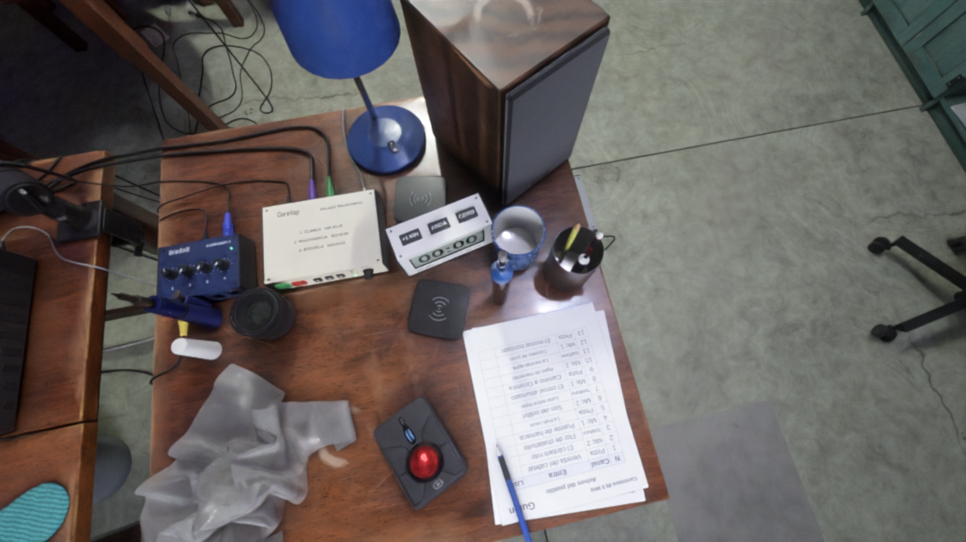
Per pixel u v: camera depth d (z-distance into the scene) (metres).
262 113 1.605
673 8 1.781
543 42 0.425
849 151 1.572
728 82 1.665
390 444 0.538
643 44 1.720
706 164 1.551
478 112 0.480
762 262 1.435
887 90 1.659
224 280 0.580
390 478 0.546
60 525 0.524
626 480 0.546
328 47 0.404
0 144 1.289
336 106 1.617
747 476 1.231
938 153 1.573
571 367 0.590
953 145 1.567
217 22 1.740
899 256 1.445
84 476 0.552
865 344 1.352
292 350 0.596
